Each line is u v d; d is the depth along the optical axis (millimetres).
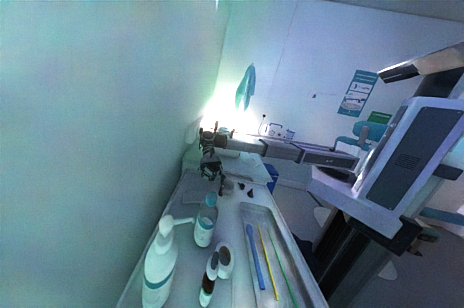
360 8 1190
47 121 105
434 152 367
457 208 1445
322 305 226
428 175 375
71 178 133
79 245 159
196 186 451
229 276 239
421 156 382
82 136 135
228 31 1346
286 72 1383
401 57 1247
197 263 248
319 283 605
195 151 693
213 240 293
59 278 143
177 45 308
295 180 1679
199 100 735
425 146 377
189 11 335
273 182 1421
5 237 95
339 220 712
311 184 589
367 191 465
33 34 88
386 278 865
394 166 419
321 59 1320
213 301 206
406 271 941
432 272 972
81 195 148
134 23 170
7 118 85
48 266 129
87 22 117
